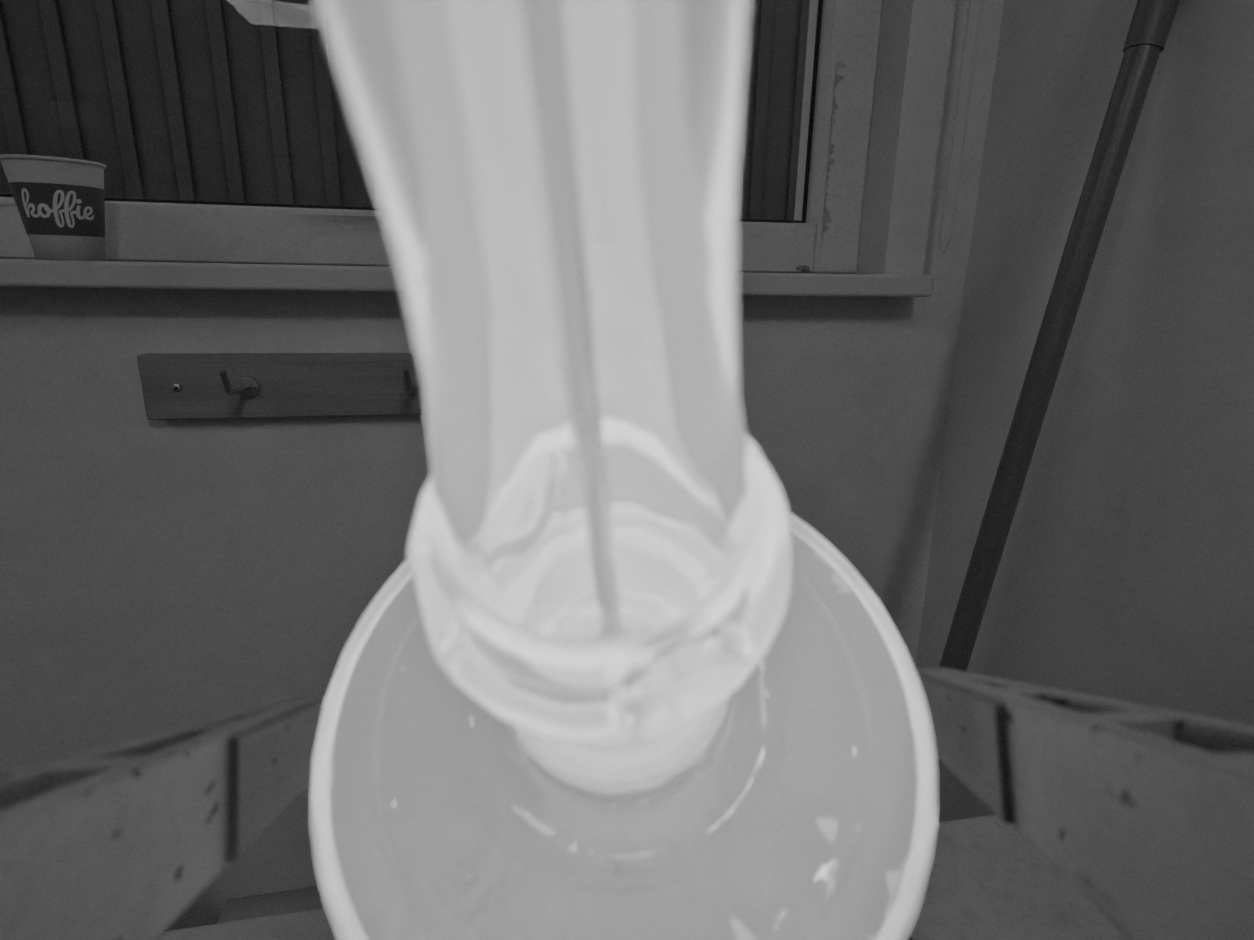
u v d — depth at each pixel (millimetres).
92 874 53
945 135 757
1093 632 647
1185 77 548
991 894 270
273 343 687
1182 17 550
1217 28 524
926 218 776
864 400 817
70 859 51
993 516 631
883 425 830
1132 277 596
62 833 50
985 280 771
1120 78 557
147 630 733
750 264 814
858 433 826
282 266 628
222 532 723
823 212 815
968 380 804
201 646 748
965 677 87
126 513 702
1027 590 725
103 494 693
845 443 826
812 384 800
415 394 703
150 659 741
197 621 740
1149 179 579
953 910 262
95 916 53
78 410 671
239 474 712
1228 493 525
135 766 59
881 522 862
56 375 661
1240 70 509
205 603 737
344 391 693
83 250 616
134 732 758
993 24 738
